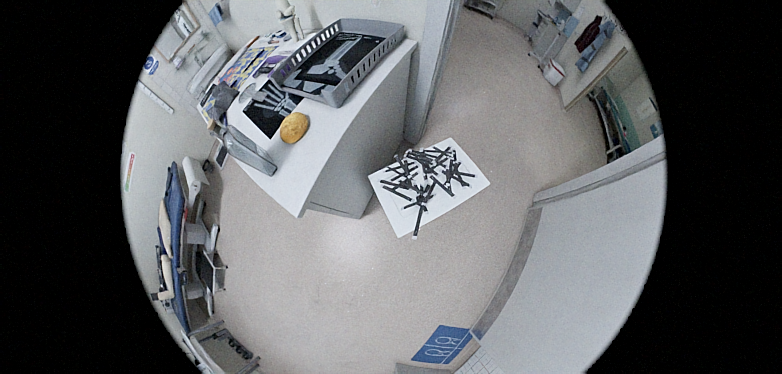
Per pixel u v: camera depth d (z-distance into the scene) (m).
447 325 0.844
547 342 0.209
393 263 0.977
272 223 1.016
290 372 0.564
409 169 0.570
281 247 0.976
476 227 1.030
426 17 0.339
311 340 0.770
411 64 0.572
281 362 0.605
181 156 0.644
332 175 0.422
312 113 0.372
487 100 1.290
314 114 0.371
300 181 0.331
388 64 0.413
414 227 0.467
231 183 1.082
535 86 1.420
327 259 0.973
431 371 0.654
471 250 0.992
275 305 0.838
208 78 0.538
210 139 1.031
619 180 0.214
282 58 0.407
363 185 0.756
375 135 0.597
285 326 0.785
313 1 0.345
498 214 1.049
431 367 0.706
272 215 1.031
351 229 1.026
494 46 1.584
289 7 0.278
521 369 0.189
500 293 0.823
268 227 1.007
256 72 0.412
